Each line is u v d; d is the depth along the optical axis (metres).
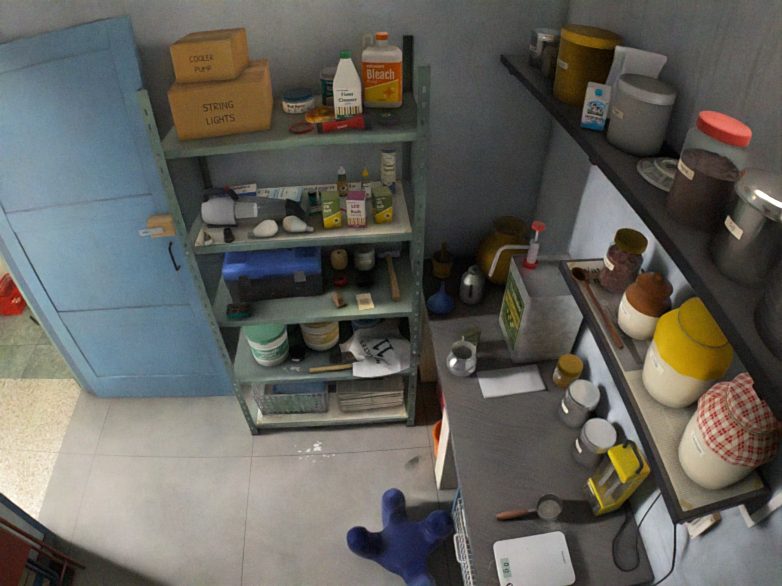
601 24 1.343
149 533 2.030
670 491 0.793
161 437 2.446
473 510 1.378
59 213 1.783
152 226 1.809
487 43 1.640
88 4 1.393
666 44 1.036
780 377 0.551
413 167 1.969
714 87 0.890
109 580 1.829
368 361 2.183
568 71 1.226
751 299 0.671
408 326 2.415
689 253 0.763
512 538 1.302
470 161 1.967
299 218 1.725
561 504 1.324
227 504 2.173
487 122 1.853
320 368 2.197
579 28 1.201
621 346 1.063
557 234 1.918
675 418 0.915
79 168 1.673
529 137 1.906
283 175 1.948
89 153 1.638
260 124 1.468
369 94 1.567
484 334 1.922
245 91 1.389
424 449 2.406
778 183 0.643
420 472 2.308
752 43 0.747
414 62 1.677
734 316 0.644
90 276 2.026
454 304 2.054
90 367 2.432
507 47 1.652
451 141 1.901
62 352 2.400
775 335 0.572
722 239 0.711
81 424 2.479
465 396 1.700
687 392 0.878
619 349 1.069
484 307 2.037
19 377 2.715
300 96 1.545
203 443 2.428
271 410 2.433
